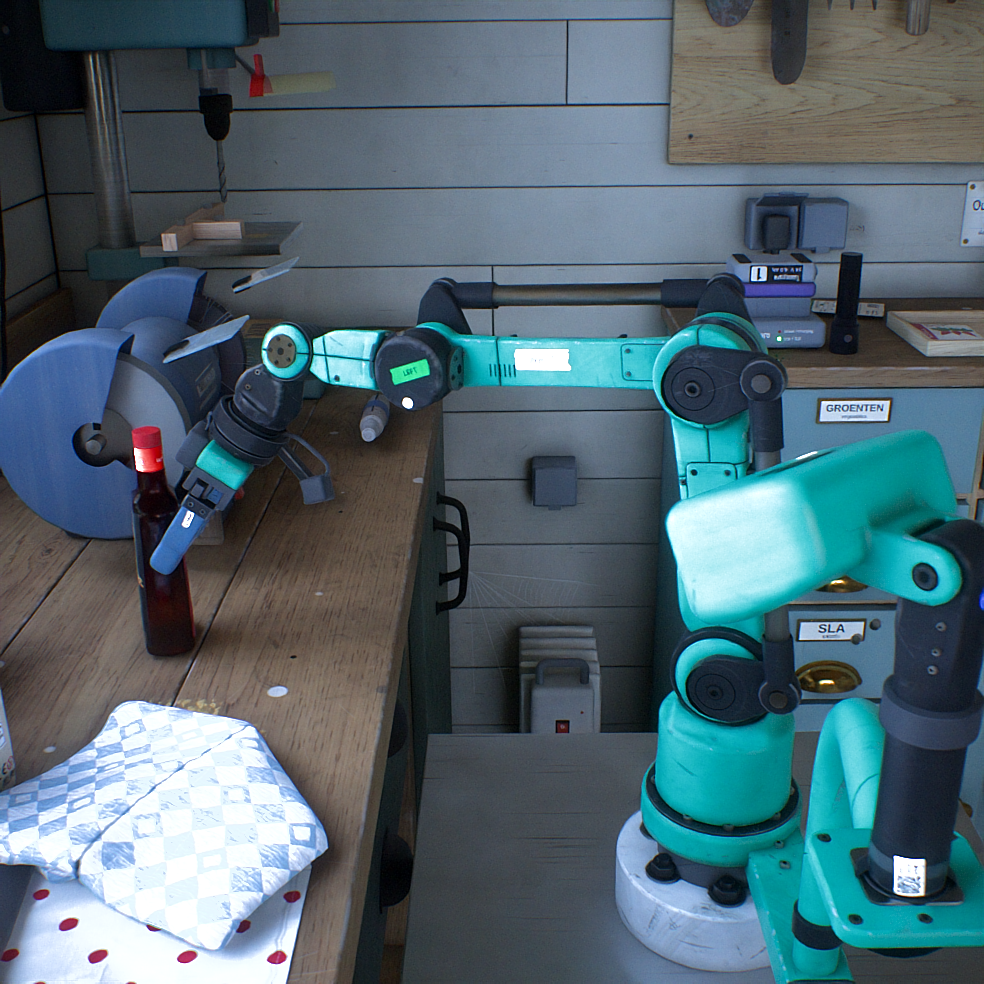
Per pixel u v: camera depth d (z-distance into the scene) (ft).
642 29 5.705
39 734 2.688
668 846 2.650
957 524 1.292
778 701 2.380
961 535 1.267
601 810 3.194
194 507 2.794
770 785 2.581
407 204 6.021
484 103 5.838
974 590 1.258
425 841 3.082
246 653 3.025
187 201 6.021
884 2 5.589
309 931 2.094
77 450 3.336
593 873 2.958
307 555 3.576
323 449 4.458
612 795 3.256
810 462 1.387
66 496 3.349
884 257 6.103
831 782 2.072
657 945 2.686
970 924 1.373
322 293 6.195
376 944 3.414
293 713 2.760
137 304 4.044
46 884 2.208
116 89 4.859
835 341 5.124
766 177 5.961
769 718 2.533
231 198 6.014
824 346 5.258
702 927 2.604
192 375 3.647
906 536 1.283
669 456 6.203
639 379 2.495
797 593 1.295
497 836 3.098
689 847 2.609
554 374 2.569
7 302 5.545
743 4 5.467
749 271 5.149
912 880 1.399
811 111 5.777
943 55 5.675
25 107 4.740
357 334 2.665
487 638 6.937
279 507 3.932
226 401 2.861
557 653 6.460
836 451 1.437
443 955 2.702
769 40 5.657
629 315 6.227
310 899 2.171
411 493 4.034
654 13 5.680
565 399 6.399
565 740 3.508
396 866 3.575
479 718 7.139
